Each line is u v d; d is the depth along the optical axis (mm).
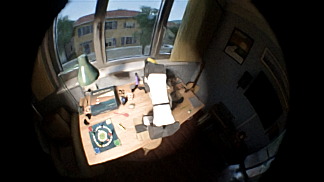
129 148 485
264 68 414
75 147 363
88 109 548
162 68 303
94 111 529
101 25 361
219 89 1339
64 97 437
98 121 540
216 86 1380
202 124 1419
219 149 1081
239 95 988
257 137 576
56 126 259
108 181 519
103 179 507
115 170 710
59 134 298
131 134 563
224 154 967
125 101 752
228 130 1000
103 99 631
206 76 1515
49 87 198
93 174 306
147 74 313
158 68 297
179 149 1187
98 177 492
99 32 388
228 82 1136
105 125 539
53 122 230
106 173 612
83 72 253
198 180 759
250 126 786
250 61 637
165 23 635
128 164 849
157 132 224
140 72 933
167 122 246
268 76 369
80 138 485
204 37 933
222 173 787
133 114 685
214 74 1346
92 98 598
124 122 613
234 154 763
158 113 249
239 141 834
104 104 603
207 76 1495
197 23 659
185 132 1438
